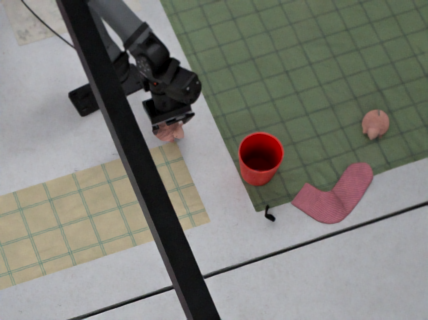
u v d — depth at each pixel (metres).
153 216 1.507
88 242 2.758
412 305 2.702
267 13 3.001
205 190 2.811
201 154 2.848
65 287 2.715
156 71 2.635
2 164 2.836
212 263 2.740
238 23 2.990
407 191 2.812
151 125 2.878
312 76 2.931
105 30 2.715
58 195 2.804
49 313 2.691
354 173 2.822
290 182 2.819
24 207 2.791
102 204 2.795
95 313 2.762
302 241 2.762
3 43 2.965
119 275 2.727
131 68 2.937
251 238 2.764
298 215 2.787
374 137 2.844
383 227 2.776
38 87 2.917
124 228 2.772
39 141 2.860
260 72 2.935
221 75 2.931
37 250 2.749
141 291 2.712
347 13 3.001
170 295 2.709
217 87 2.918
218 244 2.758
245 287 2.717
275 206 2.795
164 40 2.970
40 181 2.819
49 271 2.730
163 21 2.992
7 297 2.706
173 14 2.999
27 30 2.978
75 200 2.799
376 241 2.762
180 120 2.746
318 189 2.803
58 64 2.943
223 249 2.753
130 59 2.949
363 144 2.859
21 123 2.878
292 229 2.773
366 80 2.927
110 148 2.853
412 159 2.844
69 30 1.644
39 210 2.789
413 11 3.005
